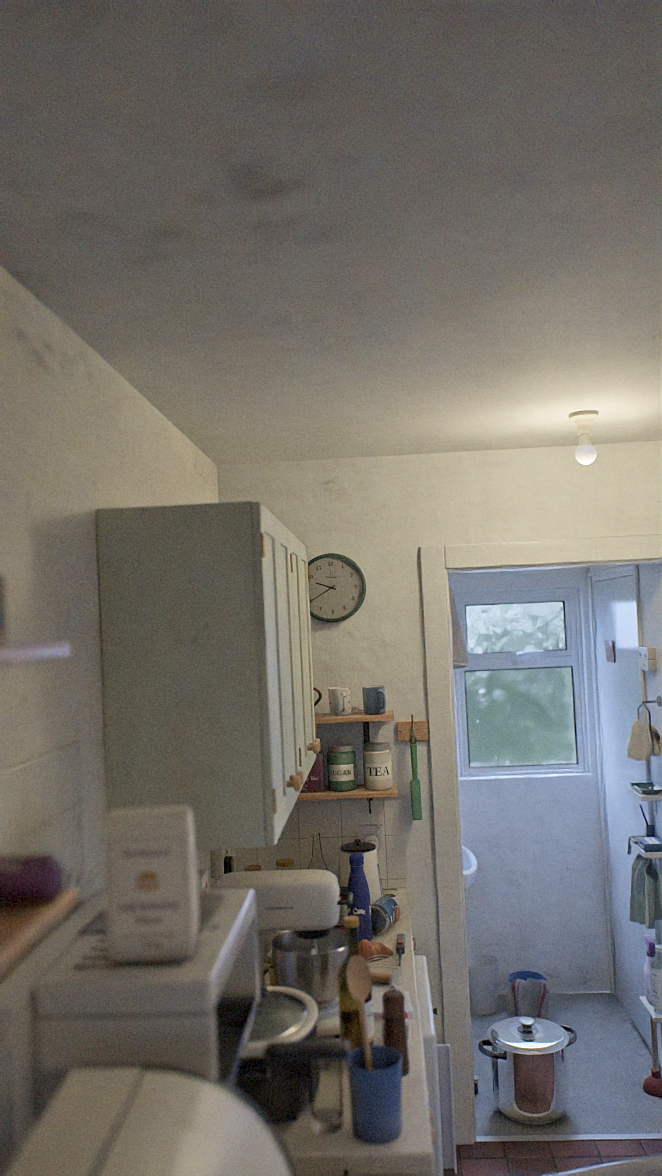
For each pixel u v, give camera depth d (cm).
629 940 420.7
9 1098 117.3
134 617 191.8
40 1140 94.0
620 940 437.7
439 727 335.1
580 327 196.9
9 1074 117.4
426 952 334.7
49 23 91.0
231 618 190.6
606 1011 434.3
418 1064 201.9
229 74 100.8
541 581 465.0
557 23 94.7
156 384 226.8
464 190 130.9
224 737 189.9
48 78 100.0
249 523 191.0
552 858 460.4
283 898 222.3
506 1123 342.9
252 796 189.2
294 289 166.6
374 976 247.2
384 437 306.3
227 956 134.6
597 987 457.2
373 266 157.5
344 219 138.5
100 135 112.0
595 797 460.0
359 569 336.4
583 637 463.2
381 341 200.2
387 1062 180.7
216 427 278.9
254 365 214.2
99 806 186.1
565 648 468.3
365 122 111.8
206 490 320.9
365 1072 171.9
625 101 109.8
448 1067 232.9
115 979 124.1
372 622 339.5
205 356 205.3
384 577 339.8
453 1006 331.8
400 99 107.2
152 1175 89.1
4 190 124.6
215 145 115.5
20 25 91.1
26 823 146.5
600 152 121.8
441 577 336.8
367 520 340.8
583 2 91.6
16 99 103.6
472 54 99.2
